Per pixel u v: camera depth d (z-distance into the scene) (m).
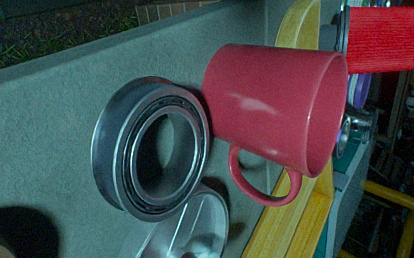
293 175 0.198
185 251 0.236
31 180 0.134
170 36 0.182
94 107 0.151
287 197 0.204
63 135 0.141
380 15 0.332
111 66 0.154
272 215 0.347
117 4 0.944
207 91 0.210
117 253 0.186
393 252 5.248
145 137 0.184
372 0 0.408
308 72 0.159
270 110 0.169
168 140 0.201
